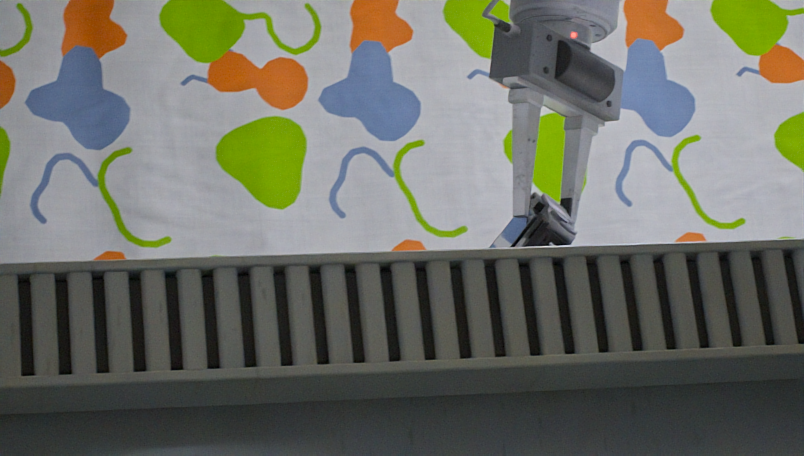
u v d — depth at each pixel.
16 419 0.732
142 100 2.211
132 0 2.253
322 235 2.196
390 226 2.209
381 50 2.284
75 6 2.244
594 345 0.738
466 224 2.221
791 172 2.320
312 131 2.239
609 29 1.814
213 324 0.719
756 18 2.388
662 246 0.756
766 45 2.376
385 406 0.758
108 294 0.713
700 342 0.749
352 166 2.233
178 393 0.717
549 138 2.286
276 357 0.715
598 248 0.751
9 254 2.120
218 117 2.225
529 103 1.755
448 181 2.236
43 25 2.223
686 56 2.348
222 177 2.201
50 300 0.708
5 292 0.707
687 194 2.287
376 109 2.257
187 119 2.218
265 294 0.723
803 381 0.791
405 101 2.264
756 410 0.783
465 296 0.737
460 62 2.294
